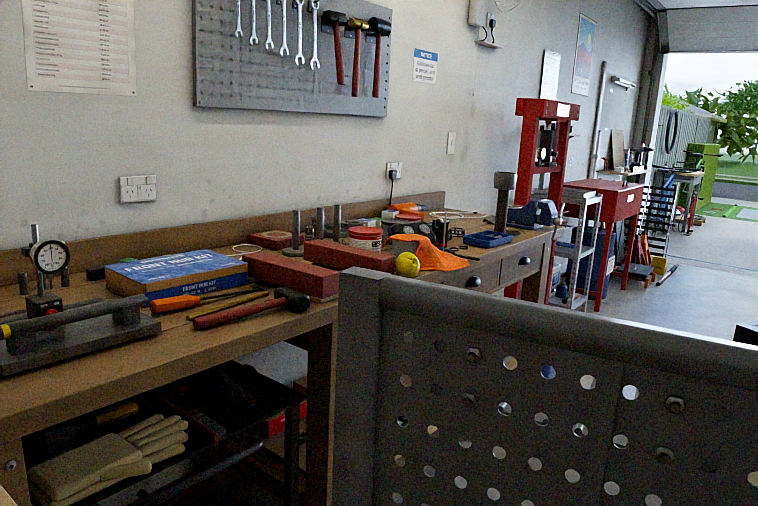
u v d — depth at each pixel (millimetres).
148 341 1098
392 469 526
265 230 2044
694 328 3971
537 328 422
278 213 2086
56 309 1064
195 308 1297
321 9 2059
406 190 2762
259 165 1993
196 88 1710
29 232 1420
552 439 442
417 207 2668
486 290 2203
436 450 498
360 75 2302
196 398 1462
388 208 2584
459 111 3026
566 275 4678
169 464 1181
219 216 1896
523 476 460
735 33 5163
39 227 1438
